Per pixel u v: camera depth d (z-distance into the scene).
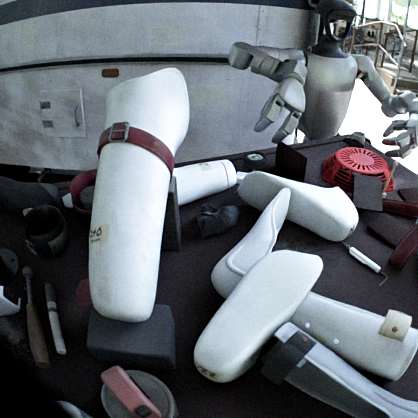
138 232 0.347
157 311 0.360
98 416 0.212
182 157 1.509
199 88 1.372
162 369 0.315
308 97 1.027
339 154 0.852
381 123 3.799
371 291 0.497
